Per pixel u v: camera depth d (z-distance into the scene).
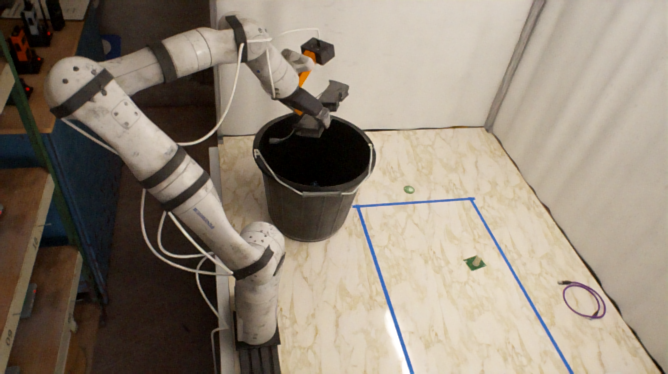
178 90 2.960
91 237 1.765
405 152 1.791
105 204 2.015
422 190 1.653
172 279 2.131
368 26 1.555
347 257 1.407
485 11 1.610
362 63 1.645
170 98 2.986
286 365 1.152
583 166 1.490
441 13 1.577
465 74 1.774
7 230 1.242
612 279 1.406
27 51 1.548
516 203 1.665
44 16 1.738
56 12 1.725
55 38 1.727
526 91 1.739
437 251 1.466
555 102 1.594
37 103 1.459
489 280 1.411
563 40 1.531
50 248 1.634
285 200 1.288
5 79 1.139
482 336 1.275
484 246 1.504
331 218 1.346
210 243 0.893
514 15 1.648
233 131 1.726
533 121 1.707
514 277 1.431
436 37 1.635
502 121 1.889
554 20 1.583
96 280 1.887
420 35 1.621
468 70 1.766
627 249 1.358
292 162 1.507
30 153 1.440
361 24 1.543
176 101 3.009
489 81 1.823
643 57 1.270
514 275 1.436
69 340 1.653
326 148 1.490
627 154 1.335
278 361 1.115
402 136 1.859
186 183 0.830
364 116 1.812
